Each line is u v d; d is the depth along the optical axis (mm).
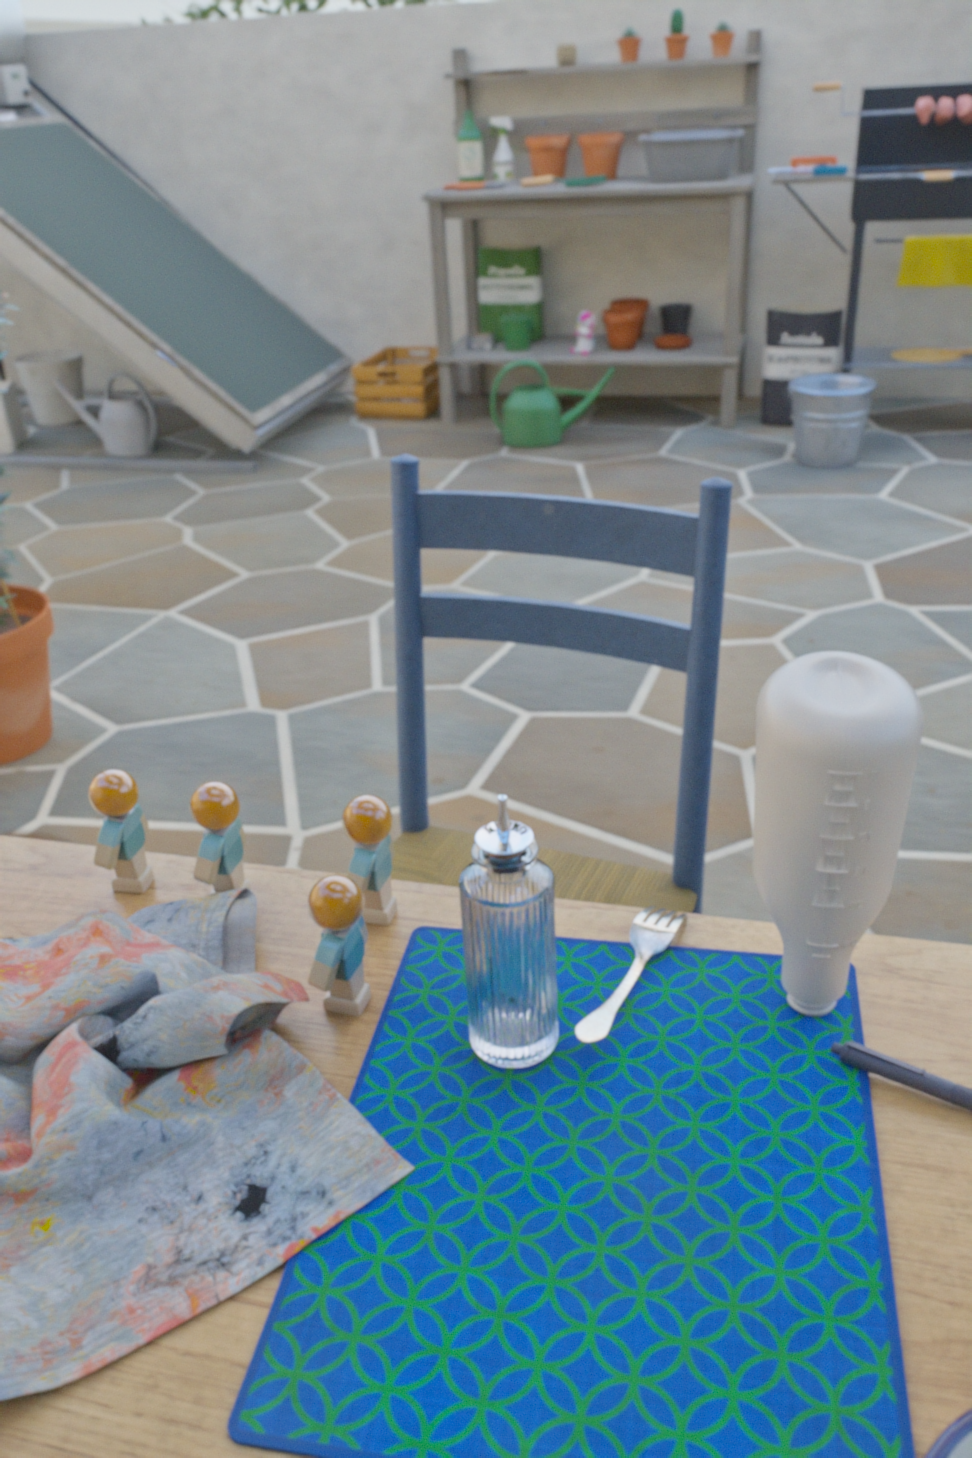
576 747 2462
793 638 2861
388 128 4743
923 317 4592
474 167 4575
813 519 3580
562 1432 479
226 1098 642
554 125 4516
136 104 4942
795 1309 521
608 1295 531
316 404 4790
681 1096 631
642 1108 625
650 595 3135
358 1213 576
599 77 4472
